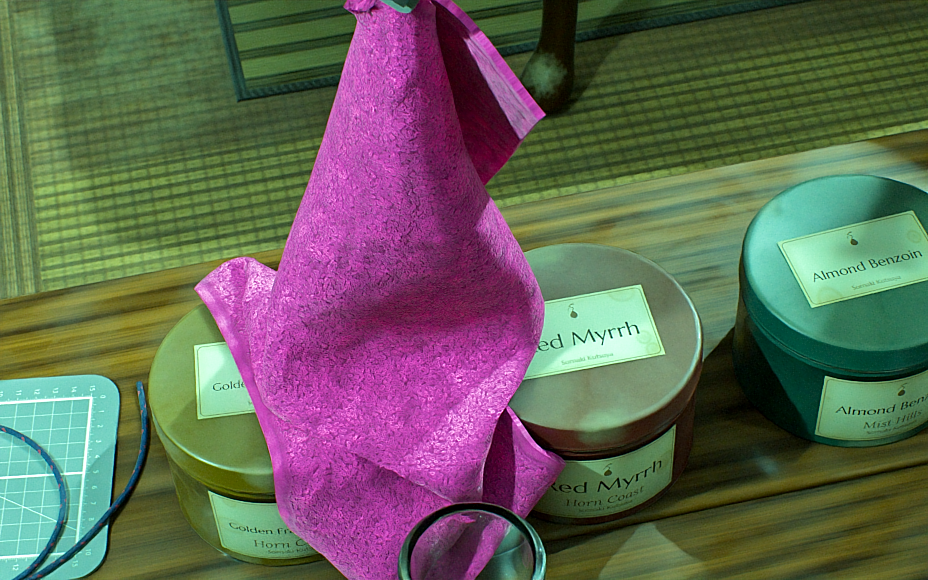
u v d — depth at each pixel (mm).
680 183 1103
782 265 948
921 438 976
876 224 964
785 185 1099
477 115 847
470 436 878
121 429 999
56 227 2351
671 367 908
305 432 882
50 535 953
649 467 926
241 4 2613
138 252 2318
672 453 936
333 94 2492
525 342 898
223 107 2484
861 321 922
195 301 1056
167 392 909
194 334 933
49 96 2510
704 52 2520
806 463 968
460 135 804
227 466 878
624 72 2500
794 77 2481
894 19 2549
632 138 2418
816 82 2474
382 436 877
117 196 2383
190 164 2416
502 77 766
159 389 910
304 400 877
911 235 958
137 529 957
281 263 858
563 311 933
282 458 873
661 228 1080
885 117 2426
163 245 2325
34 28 2602
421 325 879
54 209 2372
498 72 766
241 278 949
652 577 927
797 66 2495
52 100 2505
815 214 970
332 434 876
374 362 885
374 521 887
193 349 926
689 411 932
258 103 2486
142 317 1050
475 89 817
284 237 2326
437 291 853
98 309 1055
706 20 2562
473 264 844
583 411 892
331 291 843
